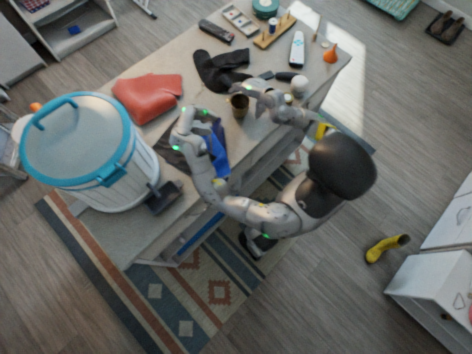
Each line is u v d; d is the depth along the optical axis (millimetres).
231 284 1615
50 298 1557
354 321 1568
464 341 1332
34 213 1737
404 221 1804
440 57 2377
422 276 1419
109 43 2300
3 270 1604
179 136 681
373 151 1992
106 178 616
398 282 1570
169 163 915
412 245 1746
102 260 1640
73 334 1494
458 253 1318
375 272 1675
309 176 572
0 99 2021
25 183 1810
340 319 1570
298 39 1131
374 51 2375
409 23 2525
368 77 2262
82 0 2214
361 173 487
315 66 1105
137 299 1567
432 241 1566
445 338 1508
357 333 1546
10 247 1654
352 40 2416
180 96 1025
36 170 601
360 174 487
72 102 639
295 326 1548
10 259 1628
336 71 1099
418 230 1785
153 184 862
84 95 681
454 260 1302
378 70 2295
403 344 1533
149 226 837
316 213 643
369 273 1672
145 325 1519
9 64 1954
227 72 1066
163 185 862
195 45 1124
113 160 619
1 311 1523
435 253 1483
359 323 1565
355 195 504
